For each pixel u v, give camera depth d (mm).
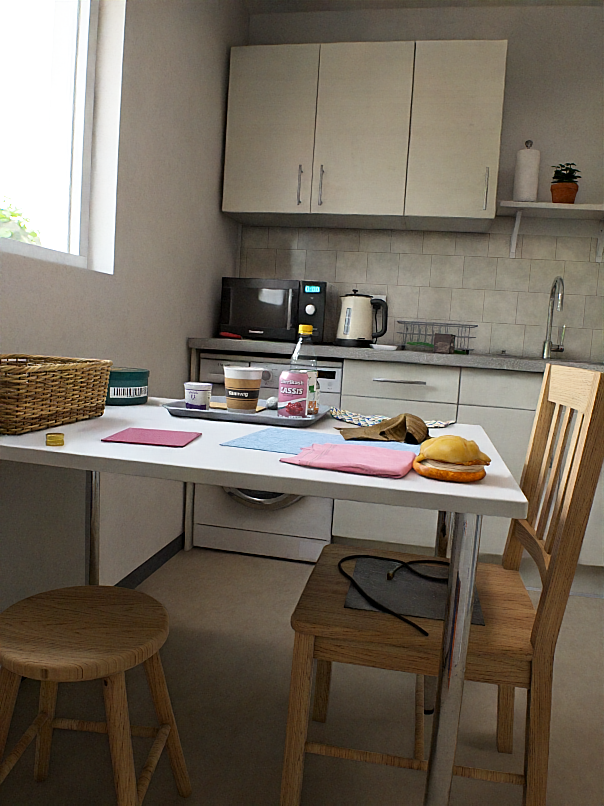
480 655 1002
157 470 880
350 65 2477
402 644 1010
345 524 2420
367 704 1553
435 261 2803
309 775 1278
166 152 2132
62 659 875
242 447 1026
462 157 2427
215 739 1377
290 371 1295
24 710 1424
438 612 1098
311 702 1548
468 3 2635
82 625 987
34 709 1432
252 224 2927
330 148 2529
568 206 2480
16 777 1202
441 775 893
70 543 1738
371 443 1141
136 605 1071
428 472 874
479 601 1155
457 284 2794
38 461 919
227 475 859
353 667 1731
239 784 1238
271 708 1512
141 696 1523
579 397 1092
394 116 2464
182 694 1545
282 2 2736
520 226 2718
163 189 2137
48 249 1665
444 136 2433
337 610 1089
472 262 2771
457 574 860
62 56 1814
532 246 2711
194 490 2570
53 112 1838
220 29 2514
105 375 1273
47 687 1118
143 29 1881
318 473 873
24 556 1529
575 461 958
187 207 2358
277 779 1260
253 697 1554
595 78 2589
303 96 2529
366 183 2514
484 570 1325
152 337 2159
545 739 988
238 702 1528
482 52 2369
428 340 2846
